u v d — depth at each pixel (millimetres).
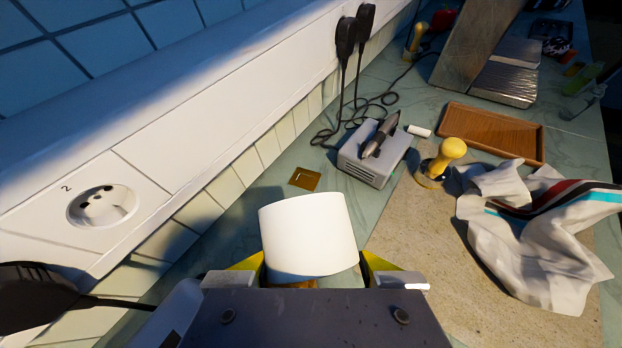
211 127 202
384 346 73
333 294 93
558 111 498
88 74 160
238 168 357
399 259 318
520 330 262
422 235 337
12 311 120
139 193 171
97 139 132
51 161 119
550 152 427
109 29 156
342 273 312
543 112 498
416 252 322
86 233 152
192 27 201
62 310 143
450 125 479
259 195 400
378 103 549
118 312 281
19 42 127
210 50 178
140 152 158
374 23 414
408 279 108
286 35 228
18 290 118
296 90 293
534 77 533
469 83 527
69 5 136
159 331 158
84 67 154
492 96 519
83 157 131
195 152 199
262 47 208
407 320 80
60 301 139
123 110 137
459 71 520
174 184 196
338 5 284
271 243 124
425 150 443
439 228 343
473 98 542
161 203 193
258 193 402
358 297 91
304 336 76
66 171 127
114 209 176
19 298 120
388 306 87
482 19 432
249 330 78
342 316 83
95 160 136
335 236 121
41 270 135
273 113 272
